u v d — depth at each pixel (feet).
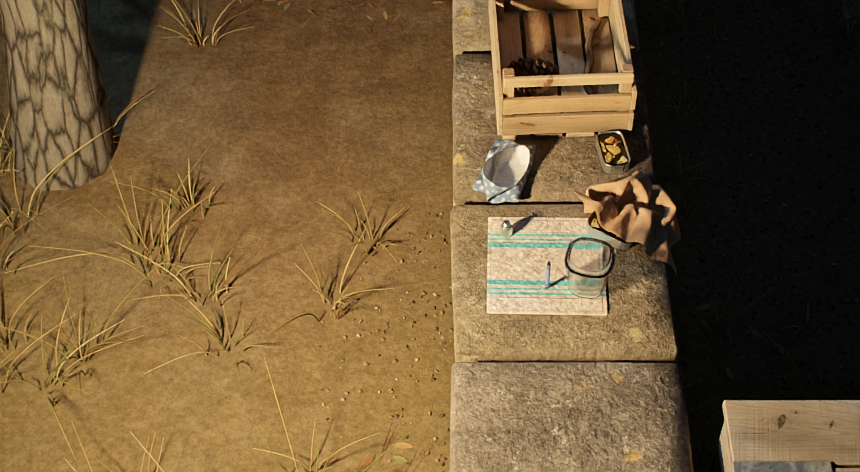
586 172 9.076
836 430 7.400
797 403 7.522
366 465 10.283
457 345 8.193
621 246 8.585
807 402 7.524
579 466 7.614
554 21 10.036
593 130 9.242
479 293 8.445
